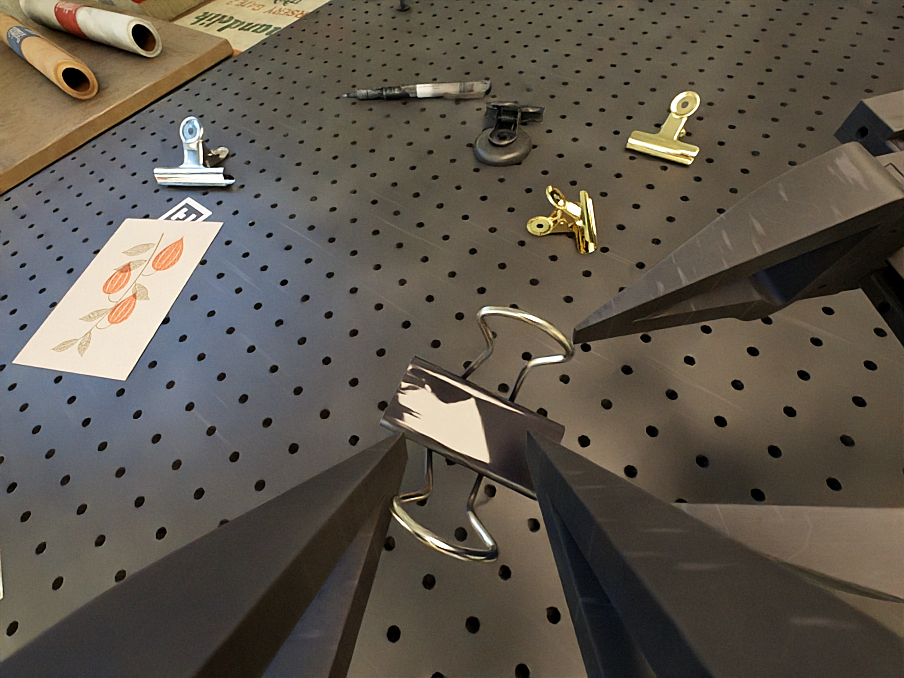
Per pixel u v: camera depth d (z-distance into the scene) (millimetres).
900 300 95
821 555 61
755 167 251
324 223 273
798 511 65
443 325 217
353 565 67
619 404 183
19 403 226
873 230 81
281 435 195
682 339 196
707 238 91
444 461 179
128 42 520
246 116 365
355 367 210
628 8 384
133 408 214
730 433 170
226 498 183
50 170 360
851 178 77
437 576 156
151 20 631
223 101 386
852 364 179
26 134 474
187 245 279
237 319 238
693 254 91
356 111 345
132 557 174
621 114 296
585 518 54
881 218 77
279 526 51
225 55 557
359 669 144
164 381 221
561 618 144
